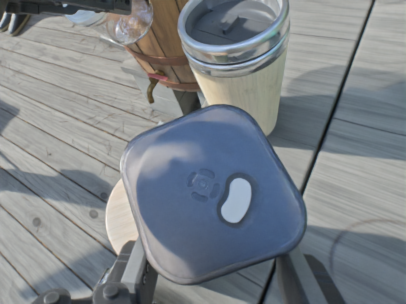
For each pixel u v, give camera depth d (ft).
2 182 5.141
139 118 4.763
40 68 6.650
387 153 0.948
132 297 0.336
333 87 1.137
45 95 6.034
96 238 3.916
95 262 3.745
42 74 6.490
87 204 4.251
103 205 4.145
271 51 0.746
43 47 7.095
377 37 1.181
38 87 6.278
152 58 2.895
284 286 0.372
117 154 4.535
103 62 5.905
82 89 5.697
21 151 5.387
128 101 5.062
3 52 7.722
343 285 0.815
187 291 0.949
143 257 0.383
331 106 1.101
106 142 4.748
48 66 6.573
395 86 1.052
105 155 4.612
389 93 1.046
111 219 0.797
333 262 0.850
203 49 0.761
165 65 2.911
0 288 4.046
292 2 1.454
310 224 0.922
